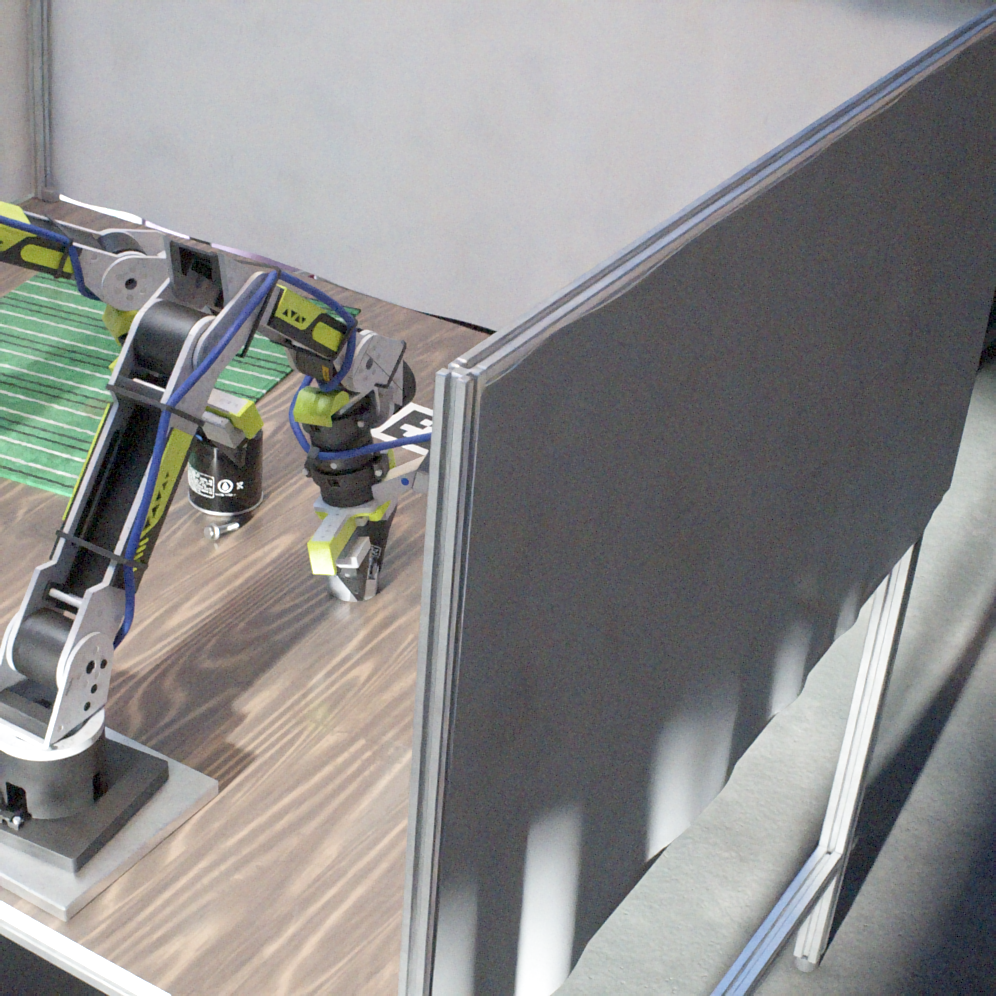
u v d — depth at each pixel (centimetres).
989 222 185.6
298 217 243.7
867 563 182.6
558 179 220.9
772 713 171.8
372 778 160.7
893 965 248.6
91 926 142.6
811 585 166.6
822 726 293.3
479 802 116.1
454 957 121.6
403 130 228.2
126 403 149.5
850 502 172.1
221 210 249.5
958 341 188.6
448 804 112.8
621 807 142.4
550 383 106.1
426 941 119.3
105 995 233.7
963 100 163.2
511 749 119.4
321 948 142.9
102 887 145.7
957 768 286.2
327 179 238.2
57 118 258.0
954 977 247.1
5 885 144.8
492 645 109.9
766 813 274.4
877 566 191.9
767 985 244.2
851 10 193.4
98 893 145.4
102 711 149.8
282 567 187.3
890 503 187.6
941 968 248.5
